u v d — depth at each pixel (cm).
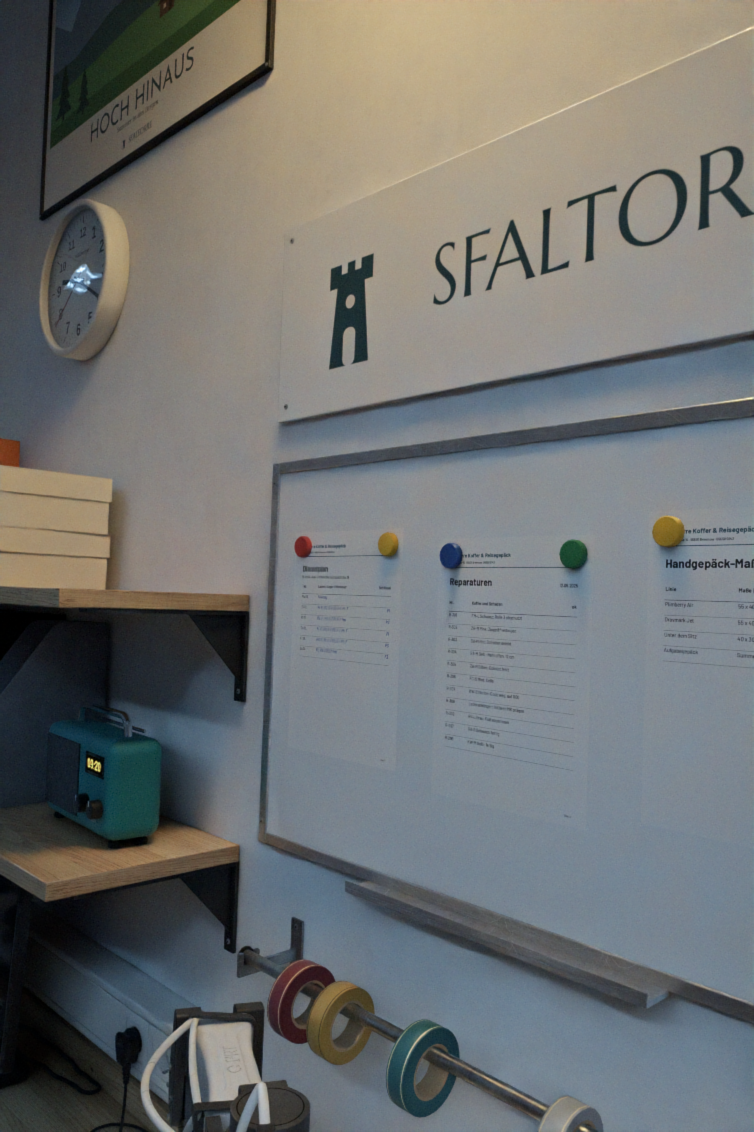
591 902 89.2
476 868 99.9
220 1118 73.8
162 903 148.9
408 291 111.9
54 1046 169.9
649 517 86.6
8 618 169.2
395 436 114.1
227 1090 78.1
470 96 107.5
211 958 138.1
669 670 84.3
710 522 82.1
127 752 128.7
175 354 153.8
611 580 89.2
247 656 134.5
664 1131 84.0
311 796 120.8
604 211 91.9
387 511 112.7
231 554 139.1
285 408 128.7
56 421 187.0
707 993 79.9
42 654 155.0
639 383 89.4
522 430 97.5
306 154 130.0
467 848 101.0
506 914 96.7
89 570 159.4
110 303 166.2
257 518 134.6
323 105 127.7
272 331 134.0
